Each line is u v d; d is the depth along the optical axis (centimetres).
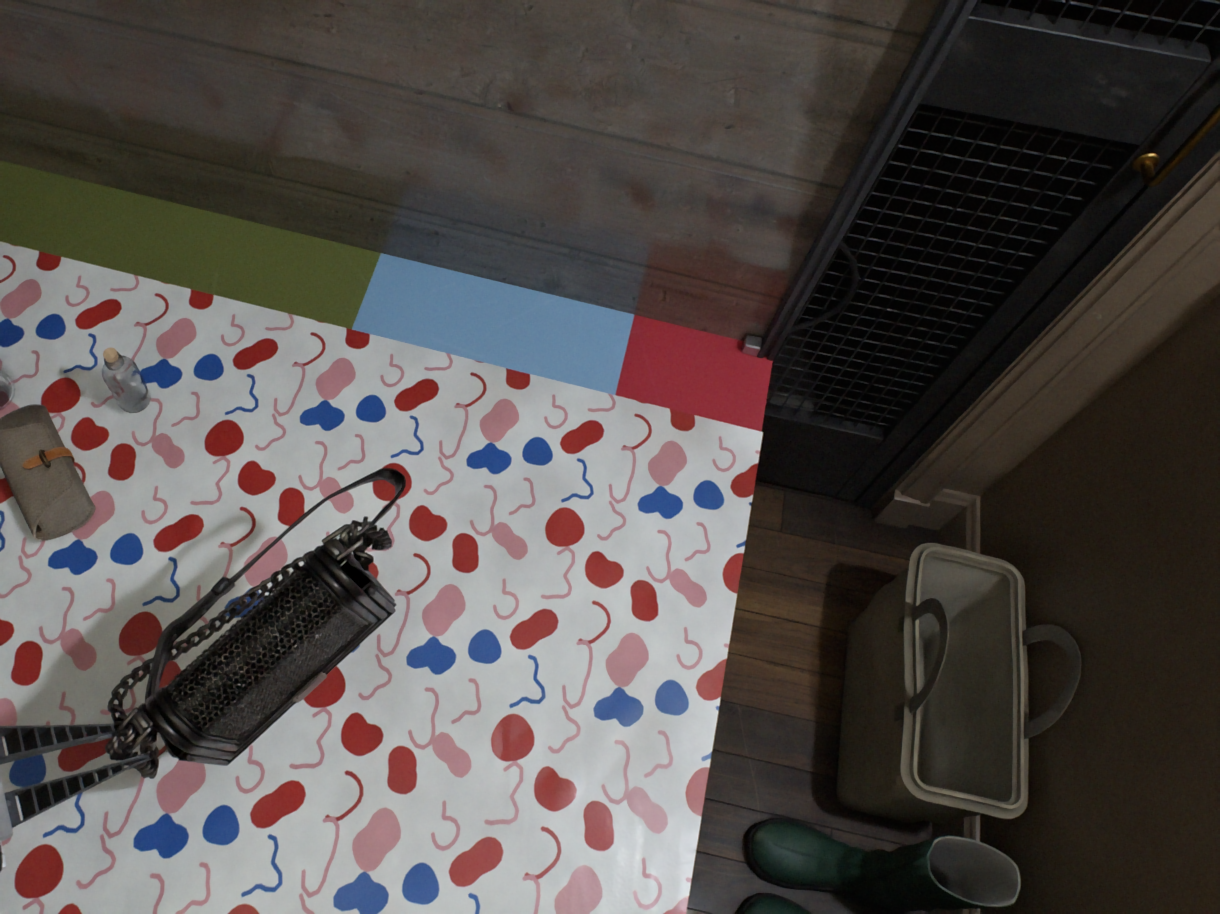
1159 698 126.8
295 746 101.3
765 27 85.8
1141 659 132.0
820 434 183.7
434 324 123.8
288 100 108.5
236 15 100.0
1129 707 132.3
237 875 95.9
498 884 96.5
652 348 123.5
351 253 128.0
